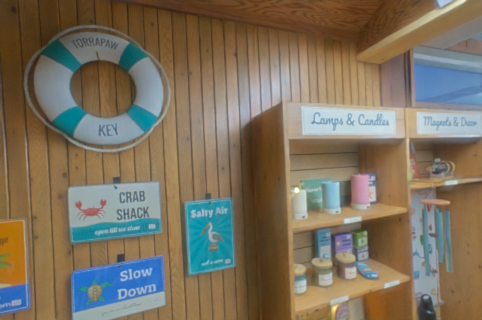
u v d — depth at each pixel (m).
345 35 1.189
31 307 0.757
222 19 0.978
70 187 0.779
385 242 1.091
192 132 0.939
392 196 1.048
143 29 0.886
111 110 0.841
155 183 0.862
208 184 0.959
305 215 0.896
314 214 0.963
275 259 0.877
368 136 0.909
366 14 1.131
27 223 0.755
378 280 0.963
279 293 0.857
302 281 0.885
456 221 1.330
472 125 1.140
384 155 1.077
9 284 0.720
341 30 1.180
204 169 0.954
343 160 1.187
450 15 0.875
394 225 1.044
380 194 1.106
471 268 1.278
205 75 0.959
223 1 0.950
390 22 1.056
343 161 1.187
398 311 1.045
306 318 1.029
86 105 0.814
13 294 0.723
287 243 0.786
